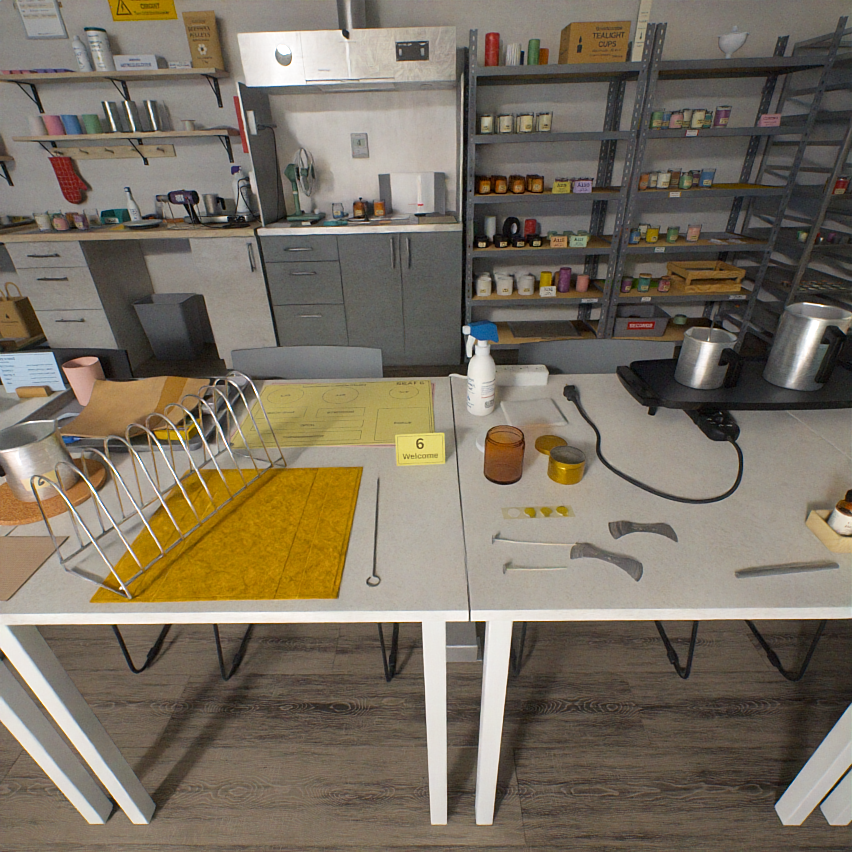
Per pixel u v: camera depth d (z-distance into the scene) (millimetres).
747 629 1425
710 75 2815
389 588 668
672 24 2726
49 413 1141
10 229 3019
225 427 1073
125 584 653
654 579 670
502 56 2808
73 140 3030
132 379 1261
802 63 2403
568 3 2685
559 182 2743
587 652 1373
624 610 629
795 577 667
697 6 2685
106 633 1469
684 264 3246
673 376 1125
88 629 1483
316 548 736
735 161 3066
